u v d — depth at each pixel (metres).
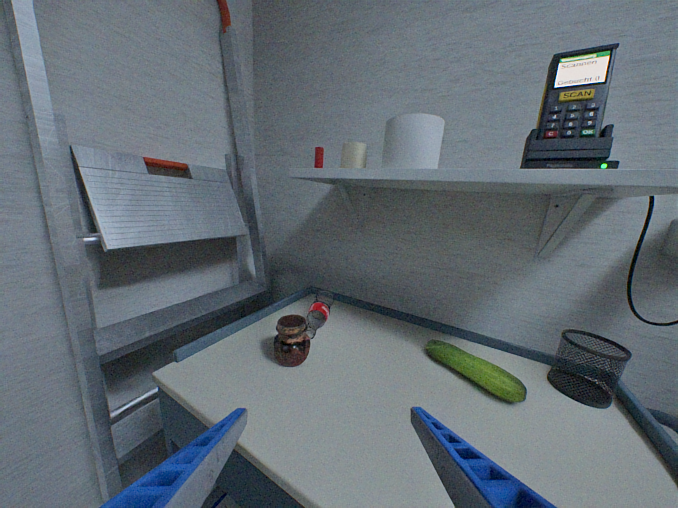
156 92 0.566
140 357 0.637
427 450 0.091
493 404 0.375
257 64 0.764
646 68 0.389
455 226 0.567
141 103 0.546
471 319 0.587
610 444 0.323
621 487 0.272
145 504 0.058
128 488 0.060
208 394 0.355
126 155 0.517
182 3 0.580
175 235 0.556
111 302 0.562
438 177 0.370
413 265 0.633
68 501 0.559
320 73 0.665
